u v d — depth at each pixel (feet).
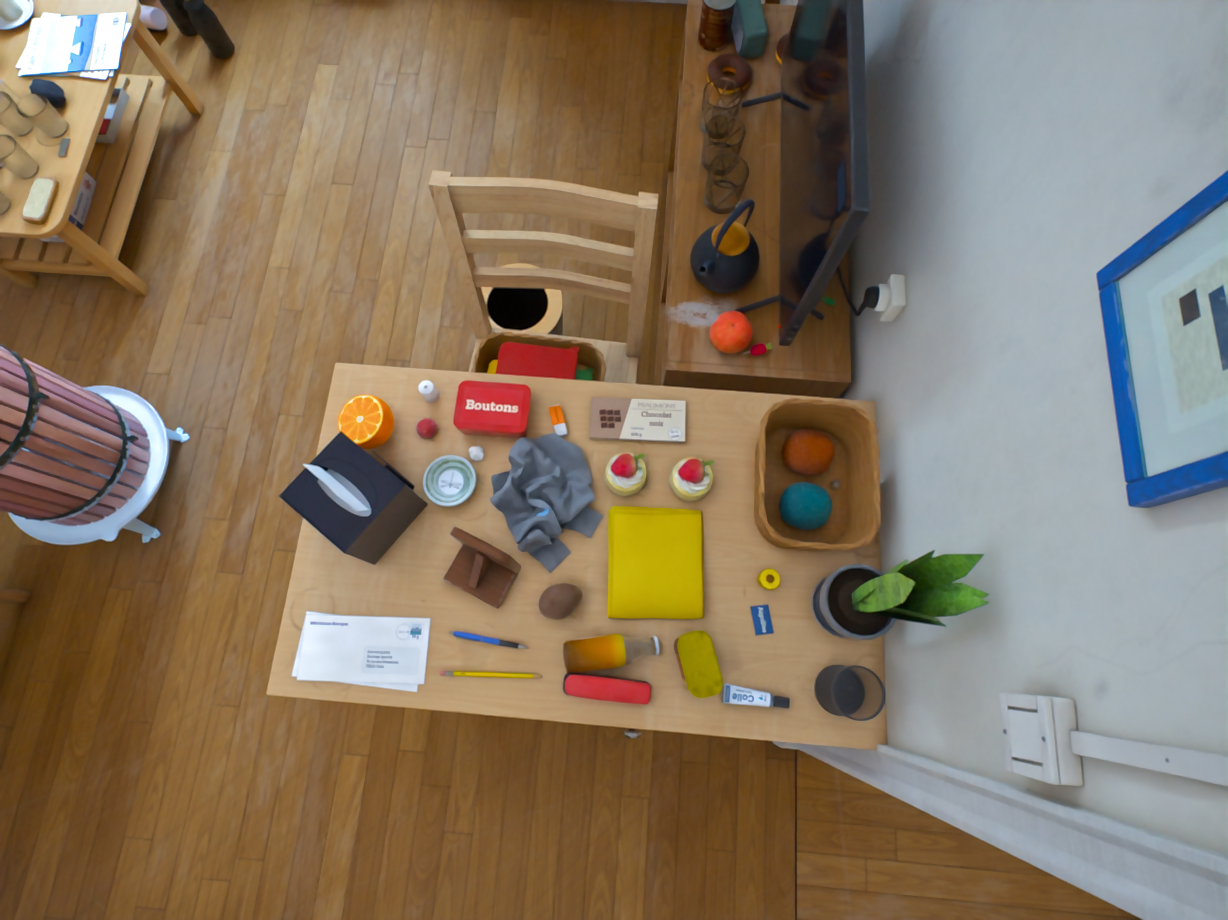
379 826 5.750
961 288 3.202
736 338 4.365
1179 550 1.853
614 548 3.917
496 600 3.809
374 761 5.895
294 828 5.756
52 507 5.396
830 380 4.515
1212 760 1.666
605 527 3.992
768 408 4.187
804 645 3.787
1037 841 2.307
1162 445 1.885
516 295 6.592
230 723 6.001
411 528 4.007
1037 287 2.598
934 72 3.696
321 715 6.008
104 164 7.141
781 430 4.128
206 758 5.923
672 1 8.240
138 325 7.128
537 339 5.045
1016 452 2.654
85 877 5.675
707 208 4.907
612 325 7.048
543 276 4.606
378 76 8.012
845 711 3.677
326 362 6.976
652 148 7.667
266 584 6.346
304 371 6.951
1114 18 2.280
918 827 5.689
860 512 3.826
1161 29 2.065
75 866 5.699
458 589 3.902
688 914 5.534
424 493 4.066
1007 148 2.890
